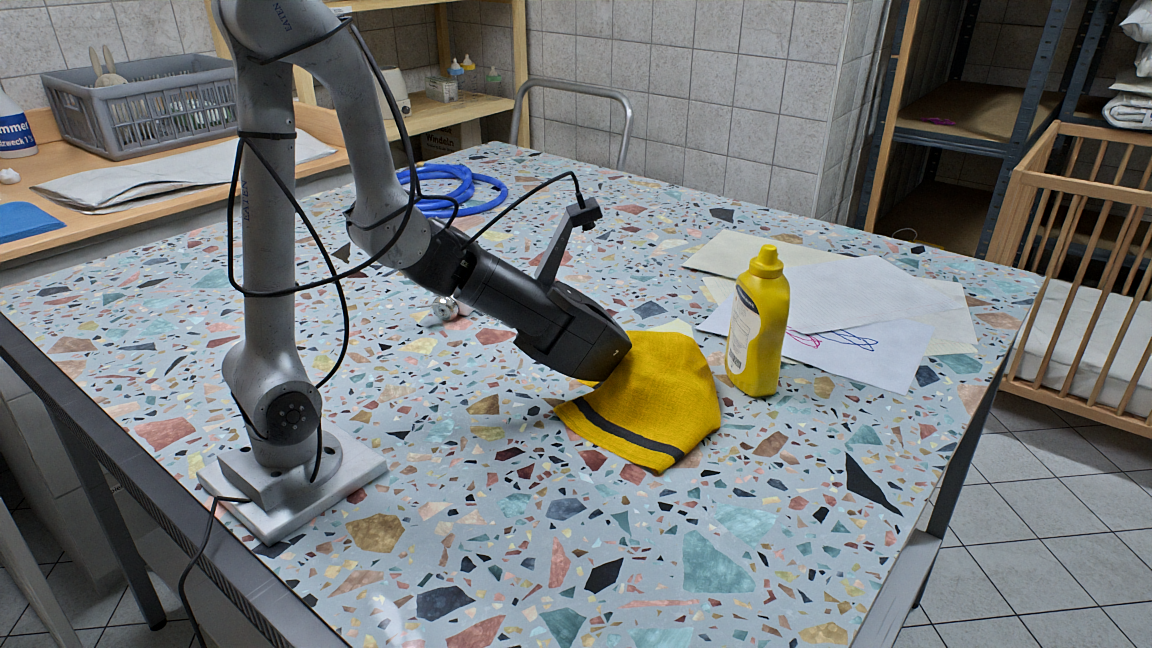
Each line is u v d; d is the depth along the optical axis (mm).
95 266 1233
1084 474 1984
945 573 1683
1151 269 1732
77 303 1114
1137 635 1537
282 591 641
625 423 836
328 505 723
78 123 1715
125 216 1365
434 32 2682
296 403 666
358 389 911
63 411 890
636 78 2282
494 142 1917
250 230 624
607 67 2335
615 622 609
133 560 1448
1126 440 2112
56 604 1308
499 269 774
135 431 836
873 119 2258
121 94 1627
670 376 838
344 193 1561
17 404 1346
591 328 804
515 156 1804
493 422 851
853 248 1301
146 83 1661
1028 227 2472
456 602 627
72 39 1805
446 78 2531
